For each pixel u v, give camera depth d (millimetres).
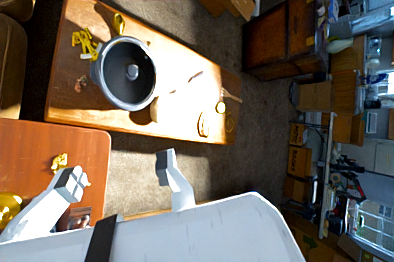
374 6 3150
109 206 1088
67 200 100
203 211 69
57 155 437
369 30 3783
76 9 635
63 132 444
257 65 1707
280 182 2802
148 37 836
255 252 55
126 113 787
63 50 617
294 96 2904
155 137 1288
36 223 84
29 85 808
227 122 1253
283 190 2911
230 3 1344
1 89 493
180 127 988
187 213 69
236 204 70
